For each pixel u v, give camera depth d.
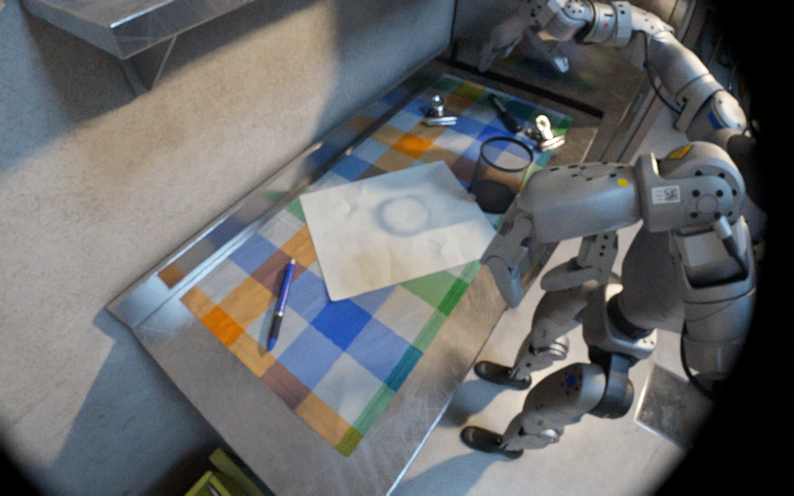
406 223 0.587
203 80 0.427
